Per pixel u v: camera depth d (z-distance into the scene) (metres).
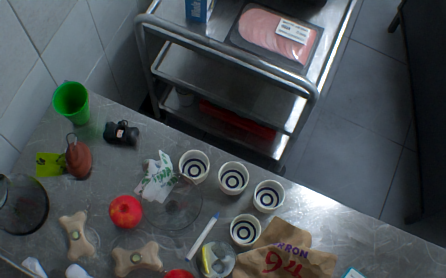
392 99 2.150
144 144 1.132
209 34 1.316
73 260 1.022
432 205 1.718
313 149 2.059
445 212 1.644
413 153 2.063
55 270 1.027
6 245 1.040
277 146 1.827
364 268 1.045
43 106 1.200
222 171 1.083
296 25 1.303
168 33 1.301
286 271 1.016
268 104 1.567
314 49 1.308
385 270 1.043
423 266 1.046
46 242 1.047
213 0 1.306
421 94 1.884
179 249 1.053
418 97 1.915
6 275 0.535
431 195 1.735
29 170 1.103
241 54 1.185
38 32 1.024
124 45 1.555
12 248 1.039
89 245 1.028
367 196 1.994
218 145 2.055
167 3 1.349
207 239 1.062
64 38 1.153
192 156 1.098
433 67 1.768
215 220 1.067
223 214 1.082
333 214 1.087
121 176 1.105
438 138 1.706
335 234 1.071
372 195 1.996
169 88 1.884
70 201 1.081
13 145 1.128
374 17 2.301
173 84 1.591
